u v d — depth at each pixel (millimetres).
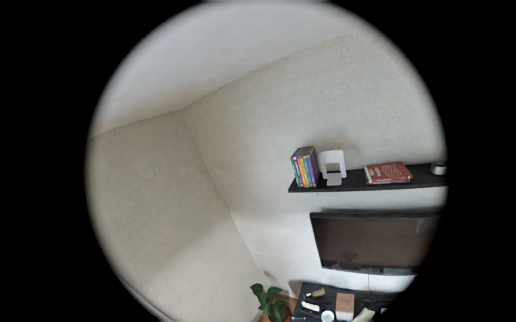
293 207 1110
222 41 361
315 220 953
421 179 559
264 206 1233
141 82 399
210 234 1276
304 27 413
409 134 621
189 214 1134
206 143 1171
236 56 500
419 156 638
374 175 655
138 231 830
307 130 814
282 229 1275
